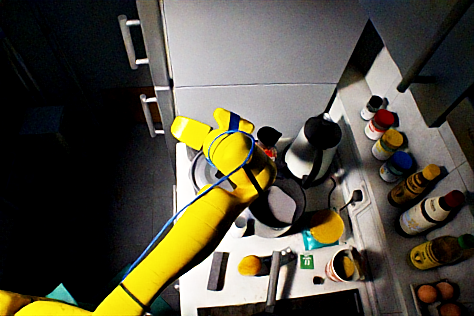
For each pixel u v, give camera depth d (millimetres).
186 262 398
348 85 1061
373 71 1028
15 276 1612
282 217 907
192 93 976
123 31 773
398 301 735
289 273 901
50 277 1627
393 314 756
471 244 575
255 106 1066
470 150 306
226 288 871
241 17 741
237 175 467
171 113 1056
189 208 442
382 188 861
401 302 713
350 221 990
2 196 1712
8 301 572
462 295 662
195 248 407
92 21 1485
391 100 928
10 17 1393
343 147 1042
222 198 436
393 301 757
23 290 1578
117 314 356
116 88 1937
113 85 1916
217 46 818
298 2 714
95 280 1640
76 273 1651
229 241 943
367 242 898
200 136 656
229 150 455
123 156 2053
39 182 1918
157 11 704
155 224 1831
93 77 1832
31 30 1475
